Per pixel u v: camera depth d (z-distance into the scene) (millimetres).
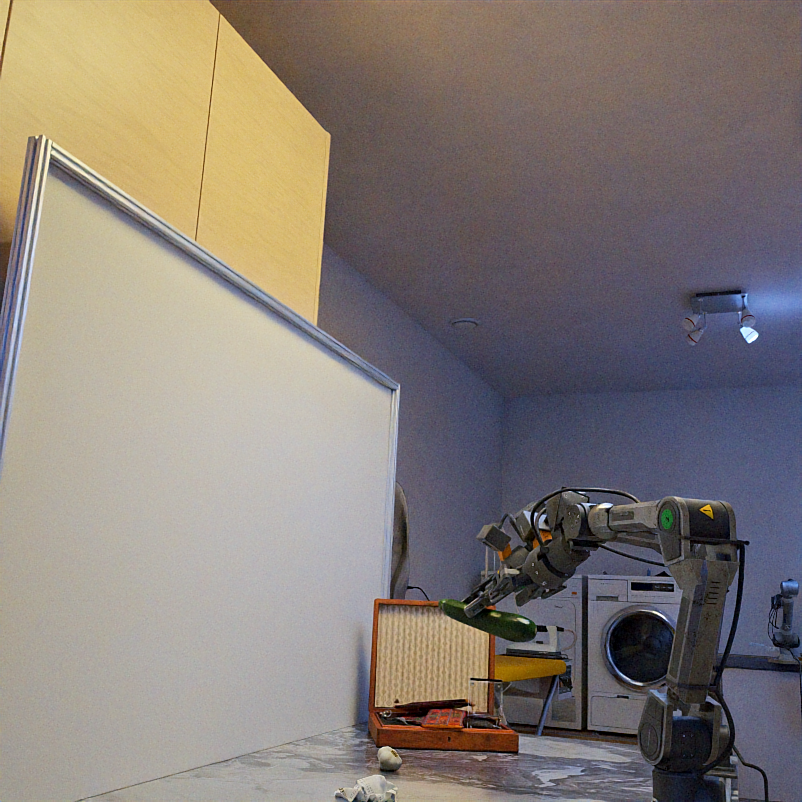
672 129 2645
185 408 1579
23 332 1221
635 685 4694
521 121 2644
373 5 2163
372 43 2310
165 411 1522
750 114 2546
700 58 2303
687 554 1120
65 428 1292
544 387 5784
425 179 3035
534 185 3038
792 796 4428
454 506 5028
